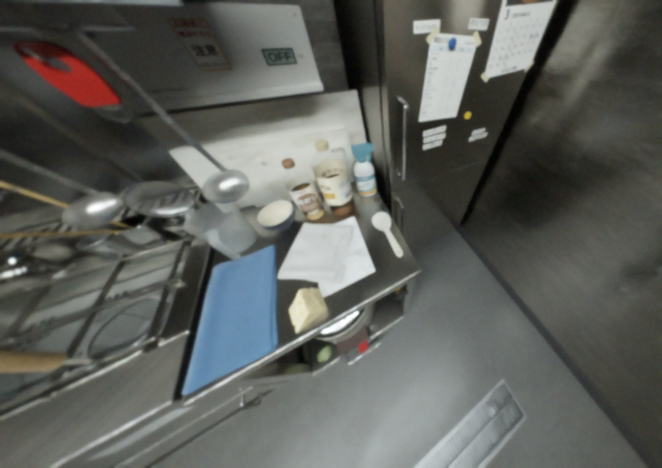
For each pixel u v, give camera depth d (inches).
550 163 30.97
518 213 39.82
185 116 21.25
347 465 31.45
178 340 17.78
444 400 36.99
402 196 33.48
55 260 22.18
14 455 13.11
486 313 47.83
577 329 35.98
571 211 30.39
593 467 32.05
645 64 19.58
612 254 27.27
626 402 32.04
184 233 24.85
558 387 38.77
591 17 21.92
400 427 34.45
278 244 25.10
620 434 34.66
